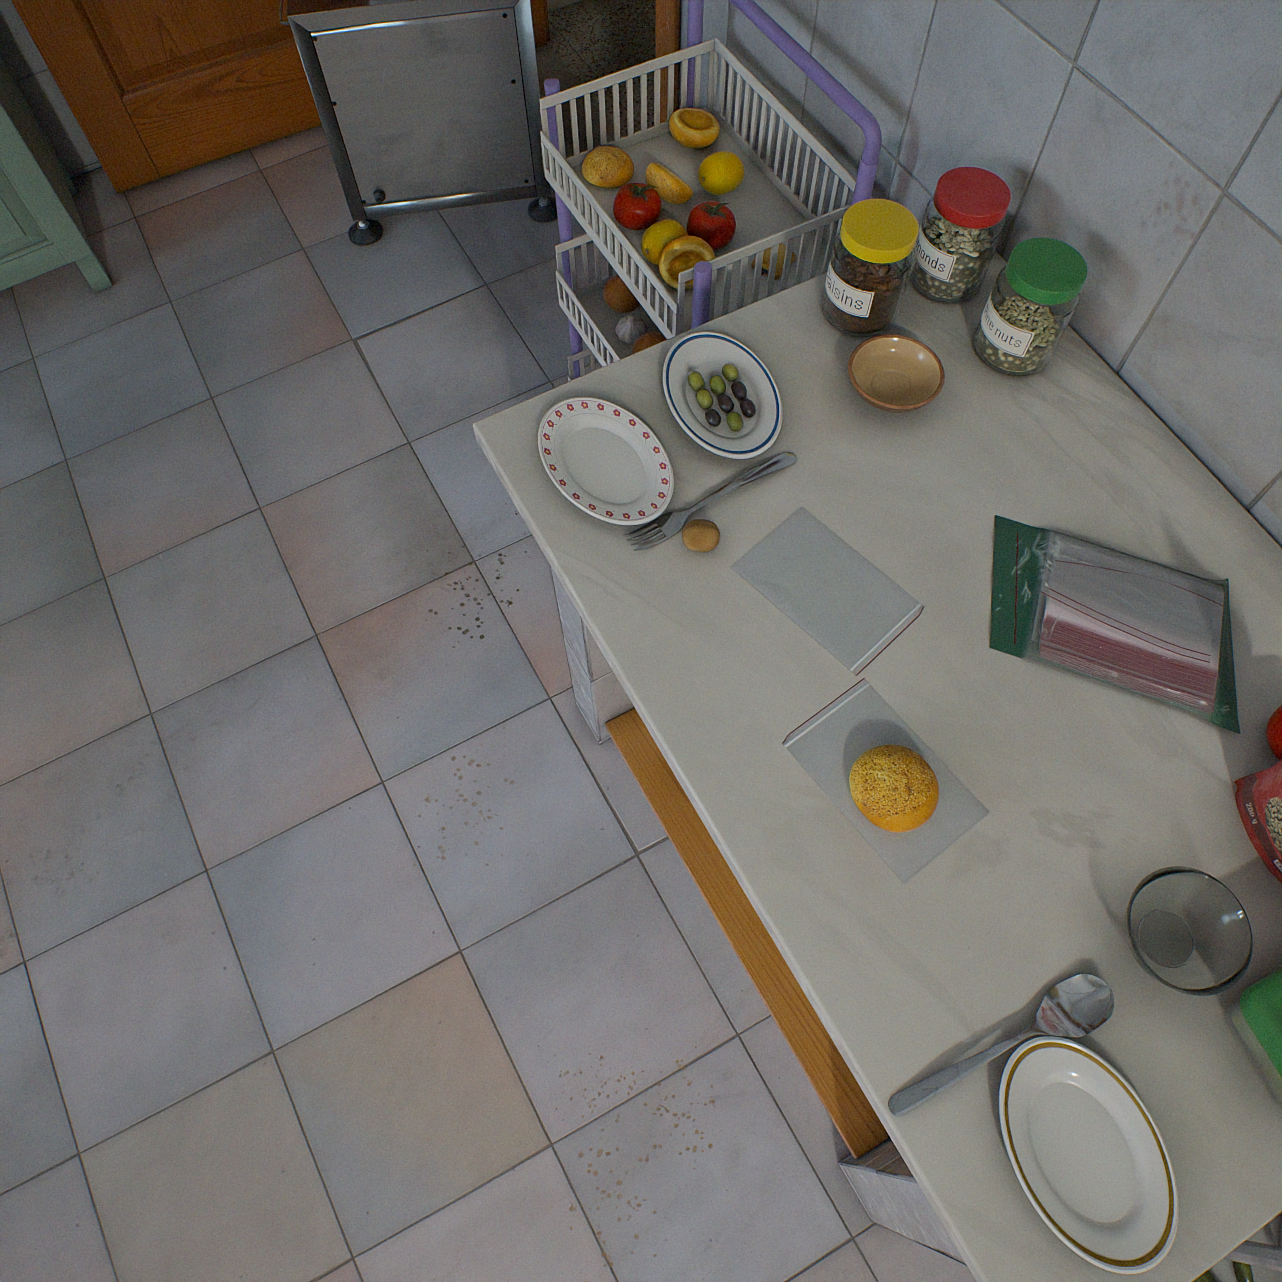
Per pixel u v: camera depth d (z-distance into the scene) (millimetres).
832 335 1073
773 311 1089
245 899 1586
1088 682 891
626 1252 1364
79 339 2117
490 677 1754
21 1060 1477
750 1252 1362
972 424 1019
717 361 1051
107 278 2163
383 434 1991
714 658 905
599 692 1504
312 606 1820
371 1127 1437
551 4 2600
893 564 947
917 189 1209
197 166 2359
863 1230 1373
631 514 957
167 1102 1452
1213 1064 748
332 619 1807
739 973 1530
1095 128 929
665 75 1619
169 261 2217
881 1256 1357
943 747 866
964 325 1079
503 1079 1466
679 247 1293
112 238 2255
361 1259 1361
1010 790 848
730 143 1481
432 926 1566
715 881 1503
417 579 1842
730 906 1486
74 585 1845
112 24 2003
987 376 1047
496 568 1851
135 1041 1490
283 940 1557
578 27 2581
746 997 1515
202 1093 1458
